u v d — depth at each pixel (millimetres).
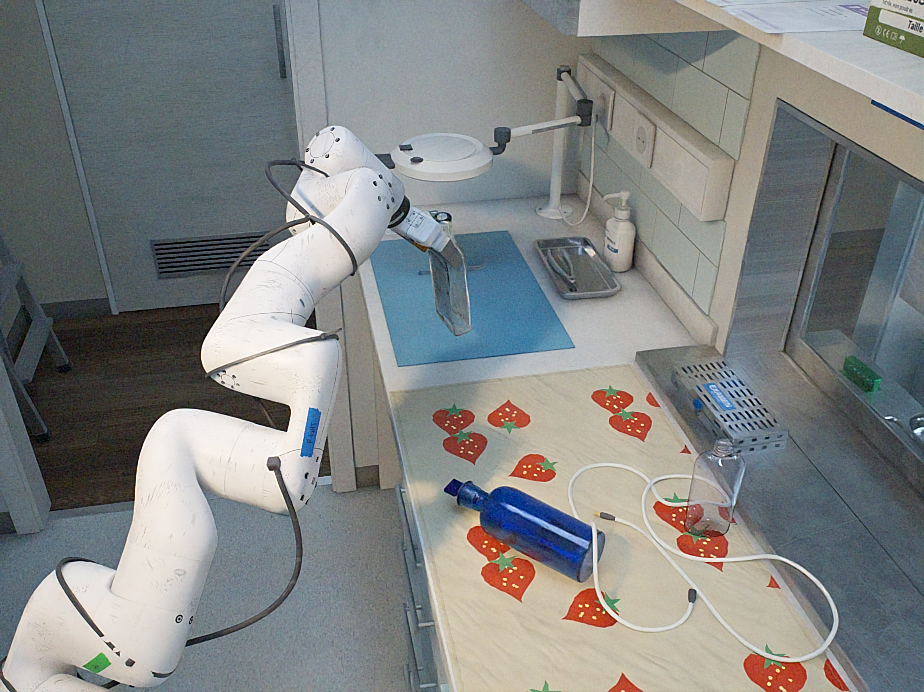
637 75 1760
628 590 1105
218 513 2495
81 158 3097
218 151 3170
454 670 1003
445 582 1115
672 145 1540
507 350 1573
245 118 3125
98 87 2970
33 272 3273
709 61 1459
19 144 3015
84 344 3249
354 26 1877
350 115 1980
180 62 2979
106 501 2534
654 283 1768
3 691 809
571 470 1299
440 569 1133
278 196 3309
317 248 975
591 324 1656
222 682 2023
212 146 3156
